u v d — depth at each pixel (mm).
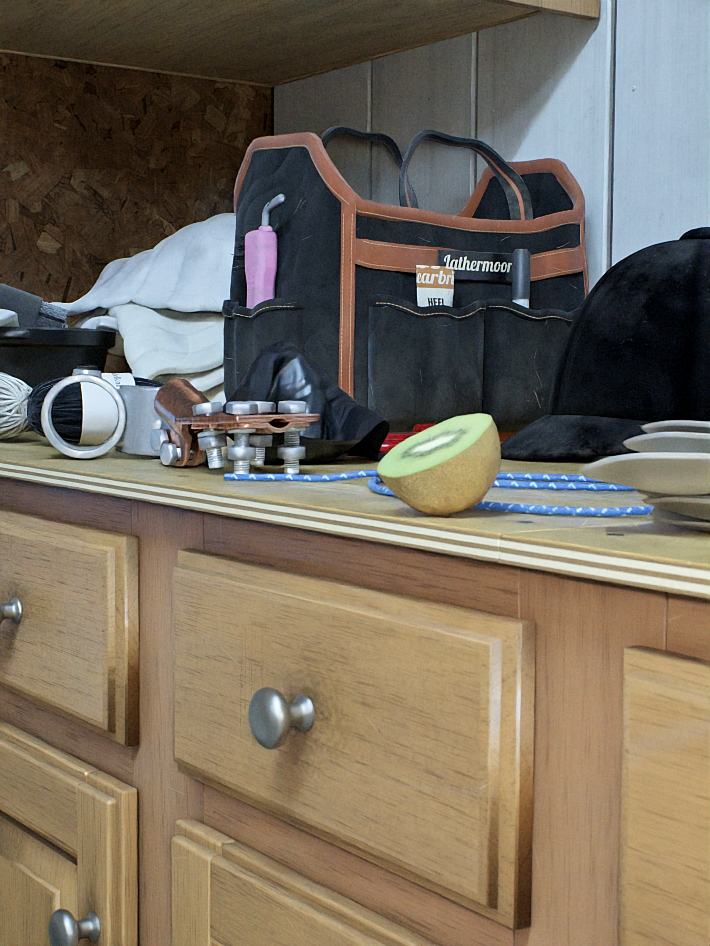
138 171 1864
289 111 1935
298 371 1080
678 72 1393
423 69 1704
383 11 1541
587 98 1492
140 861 988
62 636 1028
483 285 1370
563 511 712
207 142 1917
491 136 1612
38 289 1799
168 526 940
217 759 858
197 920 884
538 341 1362
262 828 860
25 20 1594
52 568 1038
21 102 1772
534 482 858
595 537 627
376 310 1292
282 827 842
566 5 1442
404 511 731
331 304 1307
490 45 1608
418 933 741
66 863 1062
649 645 606
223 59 1792
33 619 1068
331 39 1676
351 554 777
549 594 654
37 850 1101
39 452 1176
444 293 1321
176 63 1818
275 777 807
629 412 1101
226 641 845
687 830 566
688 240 1156
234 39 1680
